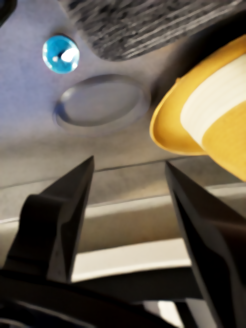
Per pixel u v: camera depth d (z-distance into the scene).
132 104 0.298
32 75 0.234
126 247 0.398
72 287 0.092
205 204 0.118
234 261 0.090
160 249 0.394
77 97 0.271
